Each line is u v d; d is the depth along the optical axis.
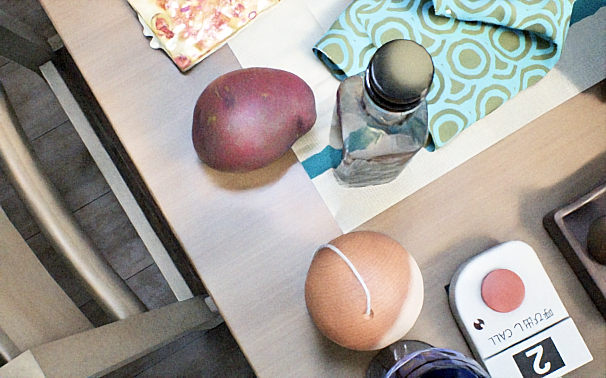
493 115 0.528
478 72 0.513
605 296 0.486
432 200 0.521
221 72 0.534
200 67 0.534
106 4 0.541
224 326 1.215
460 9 0.495
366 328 0.387
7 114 0.673
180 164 0.524
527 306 0.485
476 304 0.485
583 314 0.510
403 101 0.325
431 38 0.518
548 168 0.525
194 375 1.203
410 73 0.325
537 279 0.487
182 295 0.812
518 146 0.527
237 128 0.456
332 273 0.392
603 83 0.534
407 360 0.396
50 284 0.534
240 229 0.517
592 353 0.506
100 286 0.629
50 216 0.638
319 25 0.538
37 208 0.639
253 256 0.514
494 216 0.520
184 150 0.525
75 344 0.477
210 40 0.526
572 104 0.532
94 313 1.217
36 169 0.666
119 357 0.526
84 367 0.470
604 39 0.538
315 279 0.400
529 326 0.483
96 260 0.649
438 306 0.510
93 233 1.236
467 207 0.520
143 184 0.798
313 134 0.527
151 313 0.636
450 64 0.513
